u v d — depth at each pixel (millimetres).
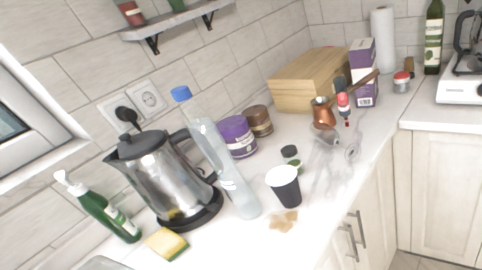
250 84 1098
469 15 814
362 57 903
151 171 603
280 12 1158
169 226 714
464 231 1245
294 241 635
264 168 859
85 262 692
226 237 679
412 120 915
